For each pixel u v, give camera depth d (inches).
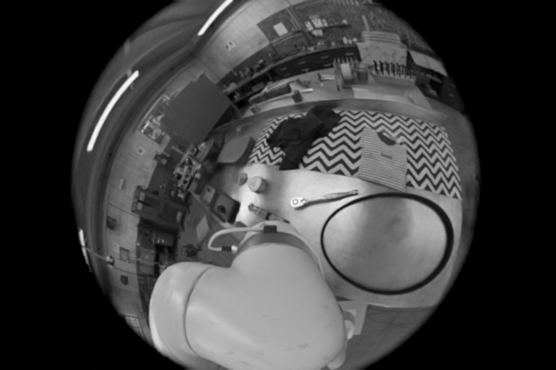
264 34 51.23
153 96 59.54
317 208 13.07
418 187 6.95
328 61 50.49
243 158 23.52
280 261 2.44
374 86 13.93
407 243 5.96
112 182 40.47
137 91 37.13
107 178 33.94
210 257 63.89
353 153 13.09
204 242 73.01
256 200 18.28
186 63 69.98
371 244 8.36
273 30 46.29
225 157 26.73
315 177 14.80
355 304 9.20
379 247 7.74
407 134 9.12
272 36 52.56
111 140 32.77
